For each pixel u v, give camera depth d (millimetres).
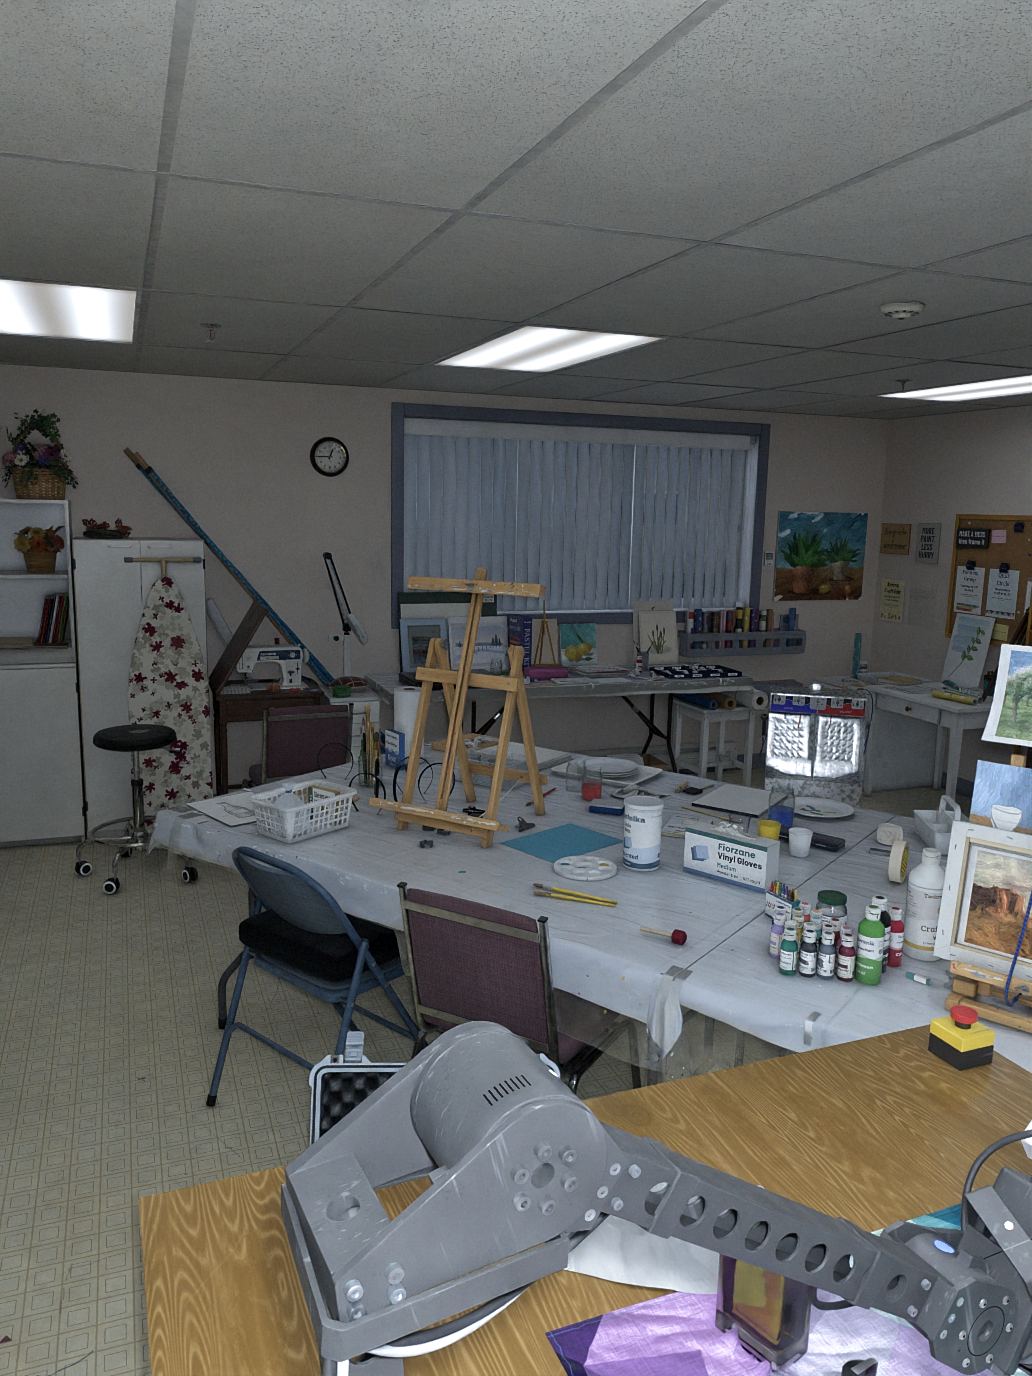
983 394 5359
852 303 3104
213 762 5647
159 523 5343
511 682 3003
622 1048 3293
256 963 2889
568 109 1635
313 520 5619
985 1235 725
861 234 2326
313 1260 462
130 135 1796
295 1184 483
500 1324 1090
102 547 4896
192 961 3845
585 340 3908
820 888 2716
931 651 6576
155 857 4948
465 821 2941
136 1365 2050
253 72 1518
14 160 1945
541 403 5969
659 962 2252
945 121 1649
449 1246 447
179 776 5065
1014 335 3580
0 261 2784
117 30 1392
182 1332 1070
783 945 2197
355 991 2658
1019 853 2019
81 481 5179
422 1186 1307
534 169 1929
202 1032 3335
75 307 3457
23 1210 2487
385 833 3090
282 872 2622
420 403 5720
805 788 4971
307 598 5679
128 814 5145
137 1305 2202
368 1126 505
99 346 4327
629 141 1769
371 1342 425
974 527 6185
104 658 4983
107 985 3641
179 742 5051
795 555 6739
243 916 4271
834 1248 599
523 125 1707
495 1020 2397
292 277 2900
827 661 6998
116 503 5254
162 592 4963
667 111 1631
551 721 6335
